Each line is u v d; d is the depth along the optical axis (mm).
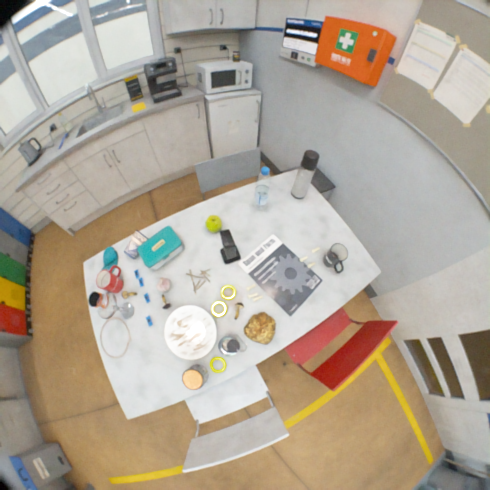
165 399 484
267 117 1573
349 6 350
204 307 646
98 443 682
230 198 869
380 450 851
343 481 728
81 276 1304
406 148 686
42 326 1008
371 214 1122
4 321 617
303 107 1138
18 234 1069
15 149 627
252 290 690
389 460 782
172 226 778
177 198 1761
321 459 856
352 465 806
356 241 828
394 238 1022
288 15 625
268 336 591
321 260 768
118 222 1588
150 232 756
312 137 1246
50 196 973
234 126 1588
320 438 949
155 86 1015
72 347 1018
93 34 443
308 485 731
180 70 1194
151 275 675
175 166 1674
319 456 871
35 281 1173
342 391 1126
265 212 849
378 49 404
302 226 834
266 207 862
